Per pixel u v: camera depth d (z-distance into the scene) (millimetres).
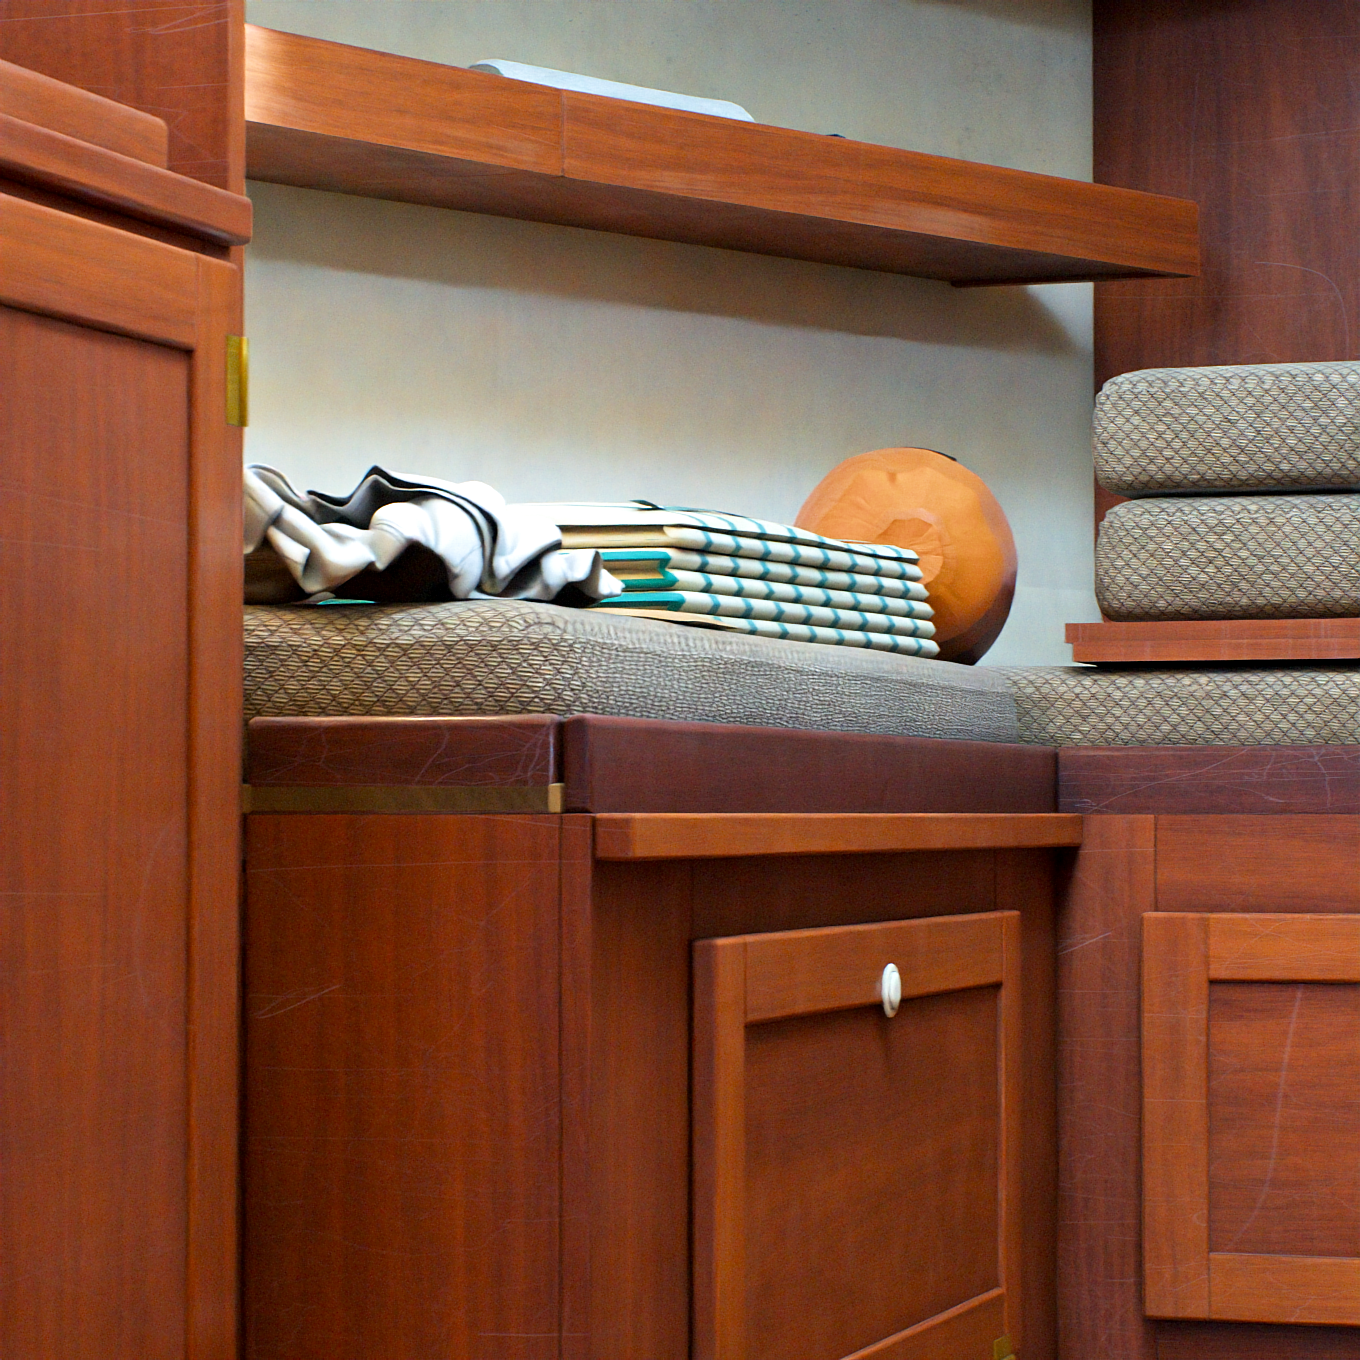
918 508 3061
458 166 3014
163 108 2036
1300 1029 2840
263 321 3084
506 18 3277
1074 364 3795
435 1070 1994
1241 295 3770
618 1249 2004
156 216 1918
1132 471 2960
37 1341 1791
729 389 3456
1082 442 3801
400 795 2004
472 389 3241
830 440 3547
